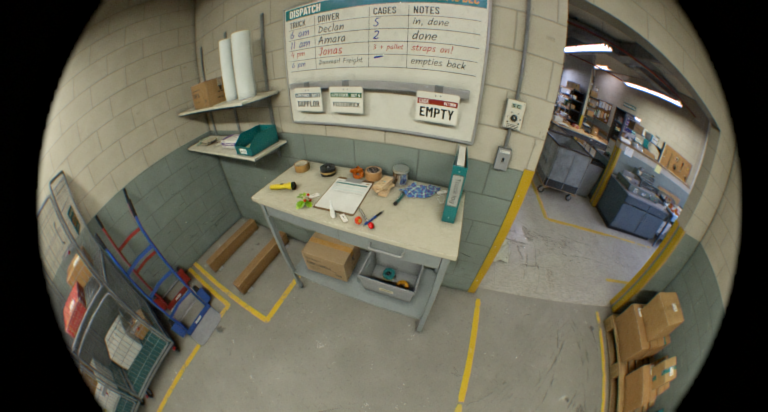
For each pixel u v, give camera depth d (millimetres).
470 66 806
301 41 948
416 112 978
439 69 862
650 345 541
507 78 789
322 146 1366
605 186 2536
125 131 756
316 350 1303
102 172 591
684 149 1365
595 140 3785
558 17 505
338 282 1547
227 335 1247
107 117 515
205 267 1742
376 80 988
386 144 1211
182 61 1071
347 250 1525
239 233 2017
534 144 912
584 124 5190
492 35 696
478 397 1013
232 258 1896
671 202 1661
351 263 1569
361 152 1297
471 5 627
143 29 467
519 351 1251
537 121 843
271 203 1066
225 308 1438
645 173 1825
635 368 600
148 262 1155
